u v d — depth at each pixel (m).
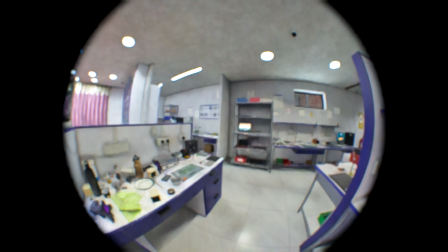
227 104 2.766
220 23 0.750
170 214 0.376
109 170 0.334
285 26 0.590
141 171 0.510
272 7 0.371
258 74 2.173
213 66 1.939
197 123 3.474
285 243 0.299
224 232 0.601
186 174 0.722
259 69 1.916
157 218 0.281
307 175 1.527
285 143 1.988
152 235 0.323
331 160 1.553
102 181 0.213
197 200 0.832
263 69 1.884
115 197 0.192
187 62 1.700
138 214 0.197
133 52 0.868
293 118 2.161
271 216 0.768
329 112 1.622
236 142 2.870
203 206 0.803
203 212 0.816
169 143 1.002
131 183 0.391
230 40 1.093
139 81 1.358
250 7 0.450
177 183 0.543
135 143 0.632
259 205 1.020
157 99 1.823
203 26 0.788
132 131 0.605
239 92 2.774
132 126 0.605
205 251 0.329
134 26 0.372
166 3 0.277
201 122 3.393
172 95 4.133
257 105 2.459
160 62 1.500
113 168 0.378
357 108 0.942
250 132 2.419
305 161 1.991
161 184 0.516
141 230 0.150
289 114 2.206
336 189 0.255
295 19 0.408
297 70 1.543
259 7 0.423
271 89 2.377
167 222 0.592
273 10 0.410
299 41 0.744
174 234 0.457
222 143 2.588
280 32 0.728
